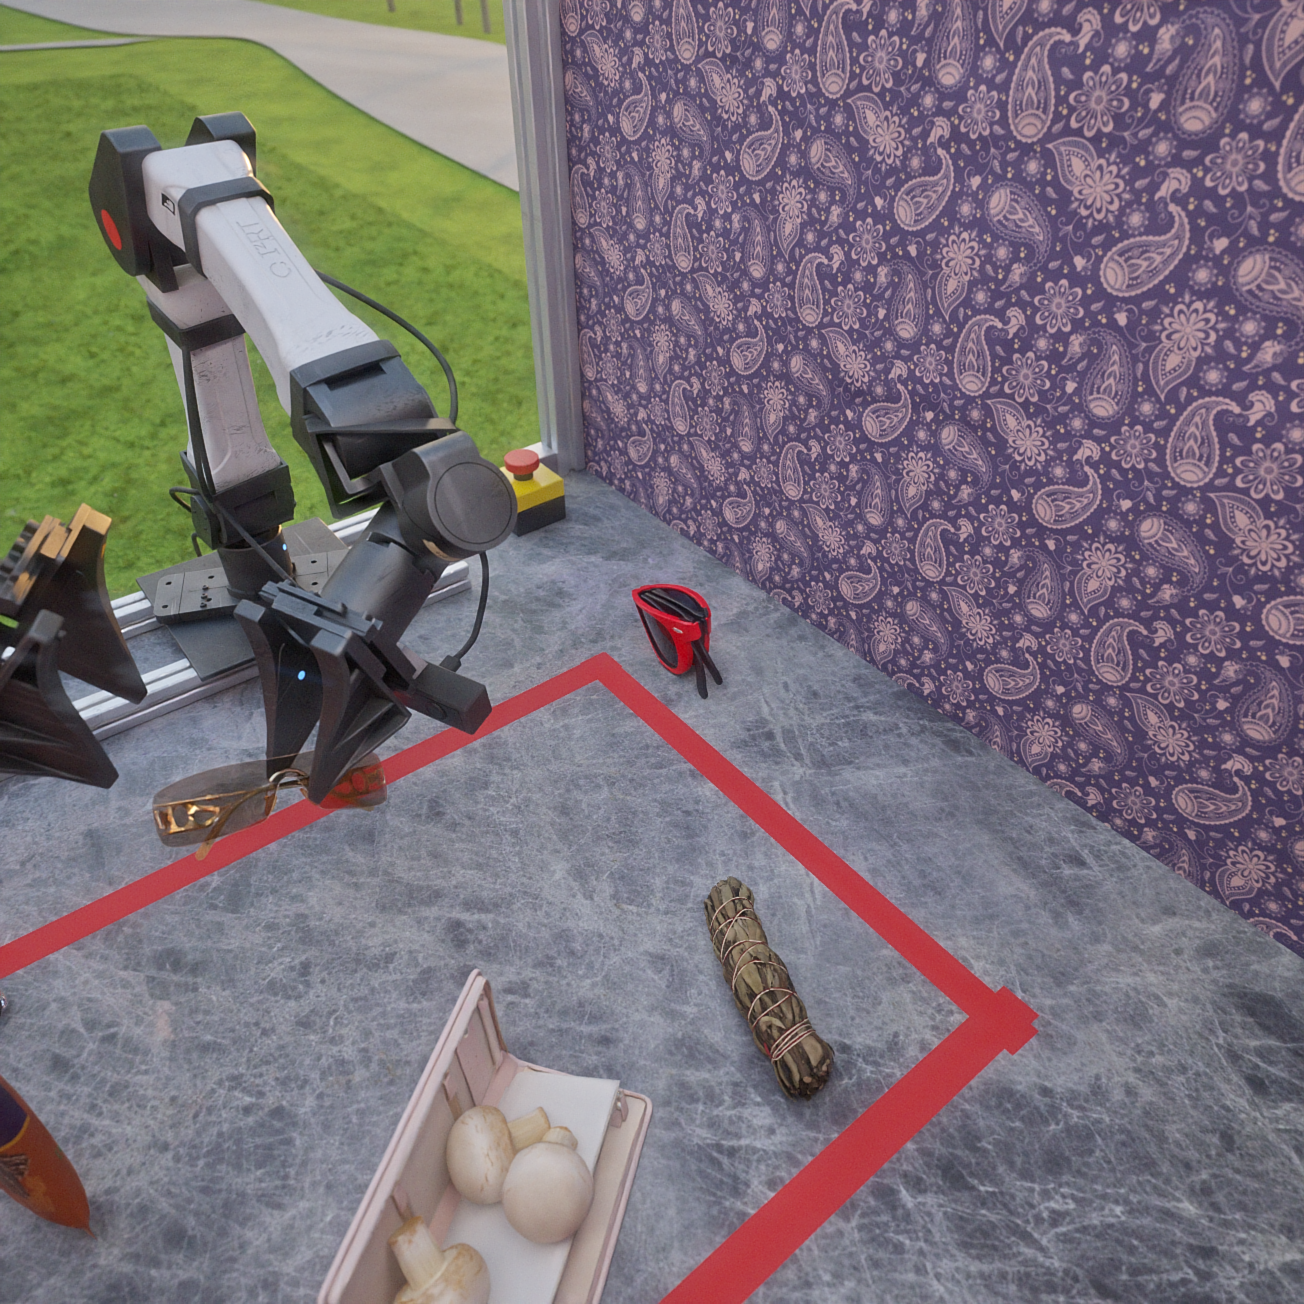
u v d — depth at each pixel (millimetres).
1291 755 669
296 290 637
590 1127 601
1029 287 683
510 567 1106
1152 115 581
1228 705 690
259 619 585
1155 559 689
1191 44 553
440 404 3264
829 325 841
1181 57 559
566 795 846
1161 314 620
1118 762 783
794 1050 633
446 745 892
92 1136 632
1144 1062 665
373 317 3831
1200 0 542
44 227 4625
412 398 634
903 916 751
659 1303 559
